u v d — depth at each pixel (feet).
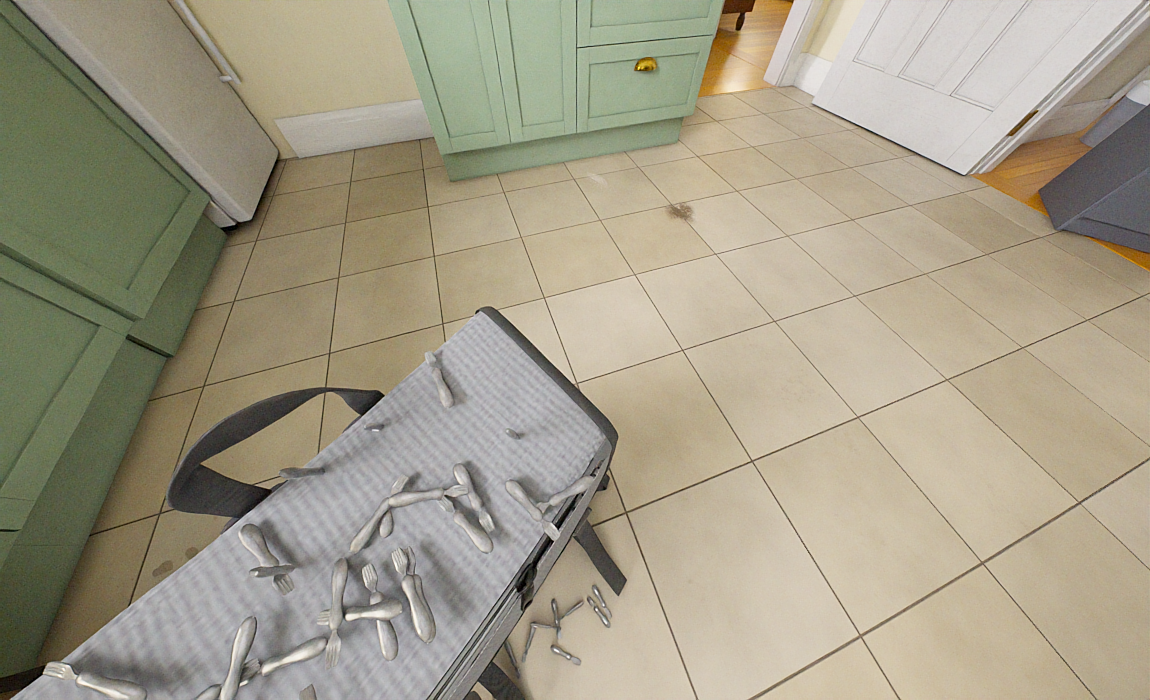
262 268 3.643
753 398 2.707
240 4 3.756
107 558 2.064
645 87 4.309
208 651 0.614
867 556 2.067
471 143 4.145
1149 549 2.063
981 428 2.549
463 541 0.766
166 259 2.917
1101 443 2.471
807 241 3.882
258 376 2.842
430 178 4.728
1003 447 2.461
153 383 2.787
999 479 2.328
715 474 2.364
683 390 2.753
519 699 1.677
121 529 2.160
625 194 4.464
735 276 3.547
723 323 3.165
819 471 2.371
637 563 2.057
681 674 1.763
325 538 0.734
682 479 2.345
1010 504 2.232
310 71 4.421
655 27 3.775
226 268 3.647
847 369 2.865
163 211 3.034
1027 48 3.875
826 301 3.328
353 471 0.799
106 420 2.401
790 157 5.072
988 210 4.272
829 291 3.409
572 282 3.490
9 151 2.062
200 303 3.343
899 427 2.559
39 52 2.355
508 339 0.996
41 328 2.050
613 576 1.880
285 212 4.265
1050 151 5.277
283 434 2.542
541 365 0.985
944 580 1.990
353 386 2.784
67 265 2.200
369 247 3.840
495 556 0.760
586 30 3.588
